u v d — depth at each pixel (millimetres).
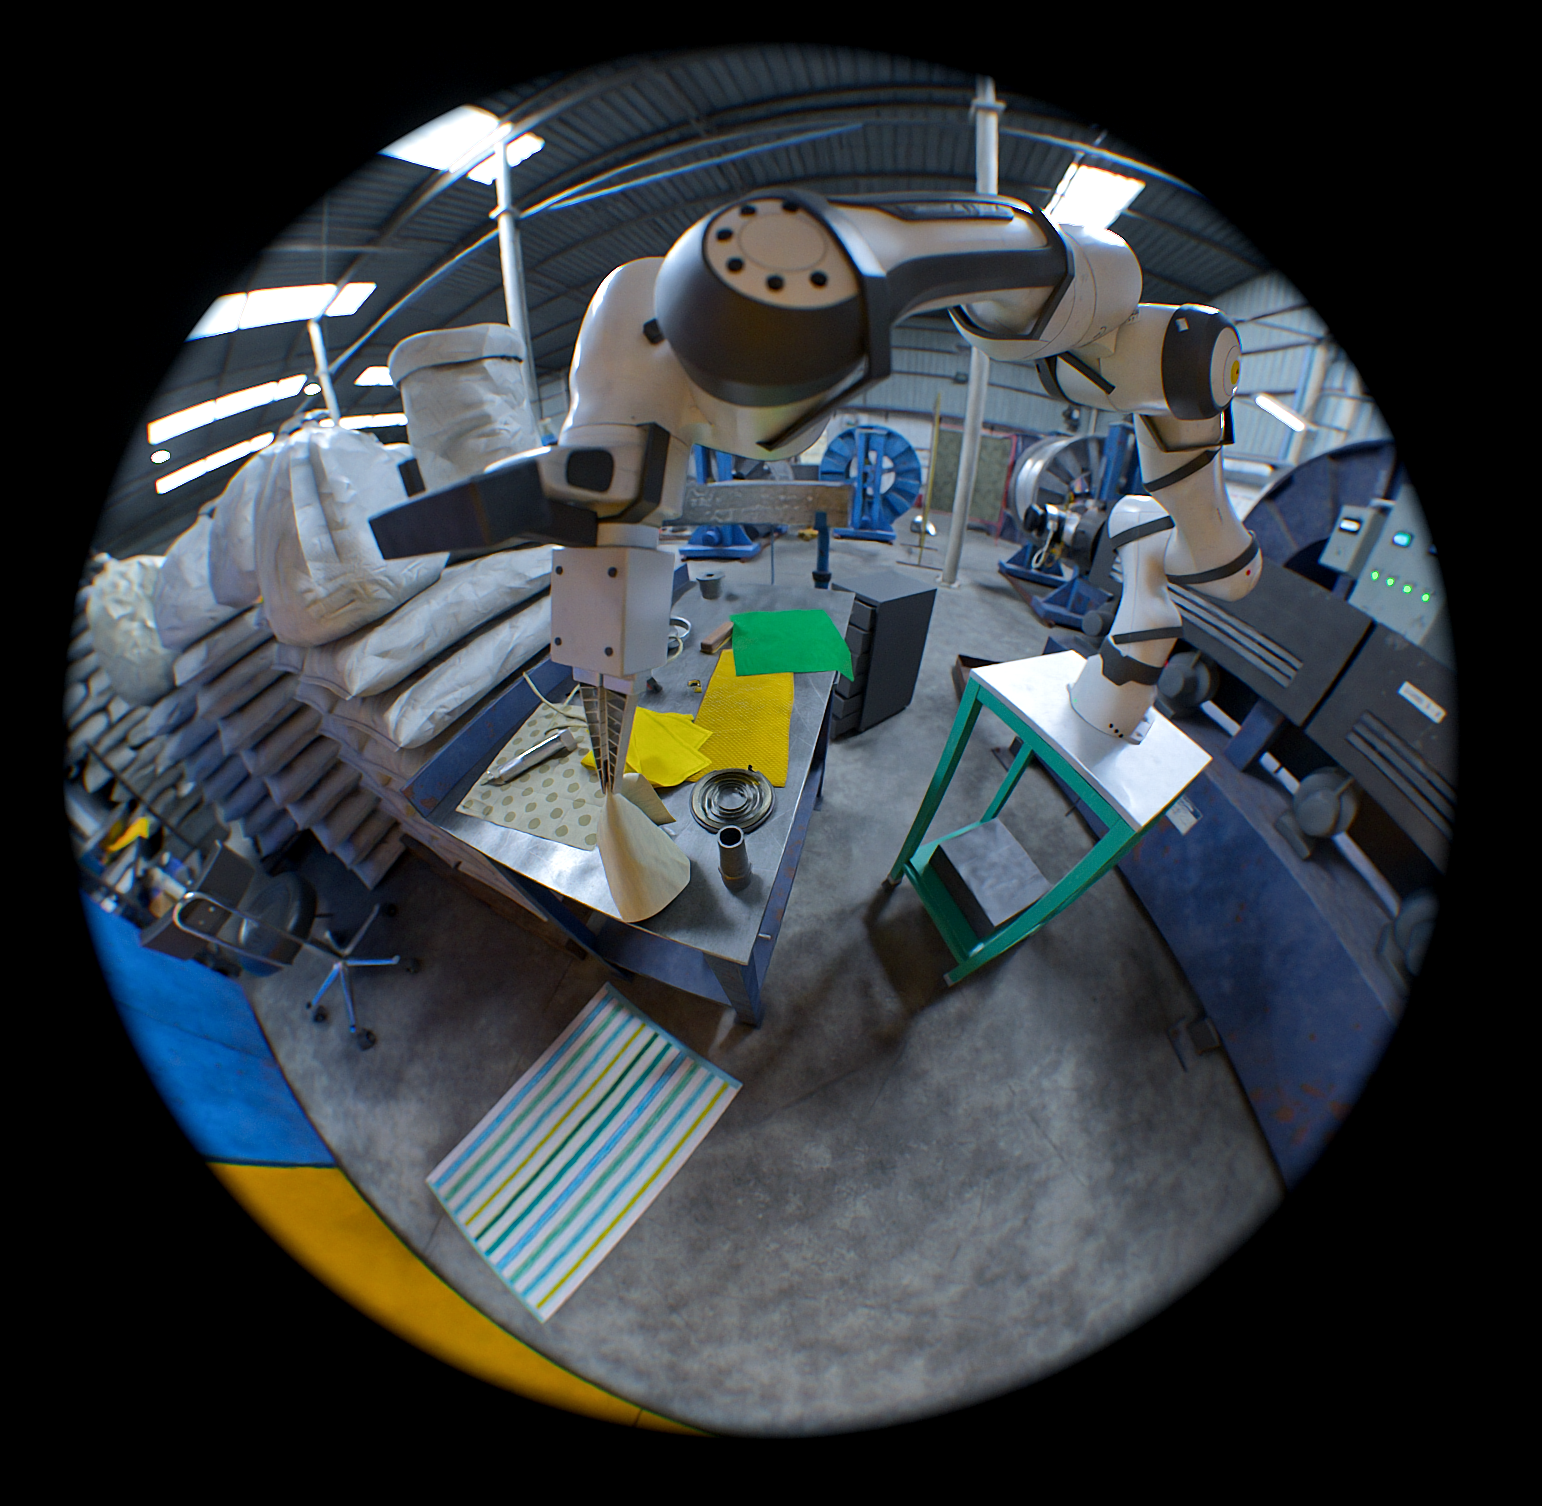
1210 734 830
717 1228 476
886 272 81
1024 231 70
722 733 549
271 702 668
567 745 510
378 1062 635
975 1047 787
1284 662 526
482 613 631
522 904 959
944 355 6692
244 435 3010
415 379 391
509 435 563
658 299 93
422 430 462
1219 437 174
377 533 119
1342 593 617
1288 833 472
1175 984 745
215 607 429
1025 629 2856
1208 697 824
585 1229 436
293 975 739
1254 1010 421
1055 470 2444
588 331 137
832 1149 630
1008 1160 527
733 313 87
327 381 2633
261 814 929
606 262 3887
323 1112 439
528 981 956
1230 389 102
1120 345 146
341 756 866
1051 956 948
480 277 3197
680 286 83
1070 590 2816
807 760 506
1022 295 100
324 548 327
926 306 101
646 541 215
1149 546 354
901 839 1368
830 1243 439
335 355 3146
